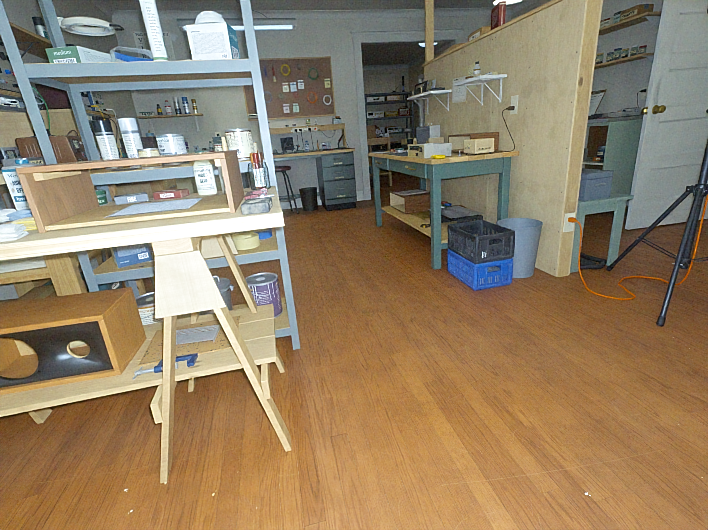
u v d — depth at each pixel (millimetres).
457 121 3269
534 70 2298
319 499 1047
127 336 1236
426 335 1825
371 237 3613
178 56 4615
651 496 993
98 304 1181
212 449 1248
